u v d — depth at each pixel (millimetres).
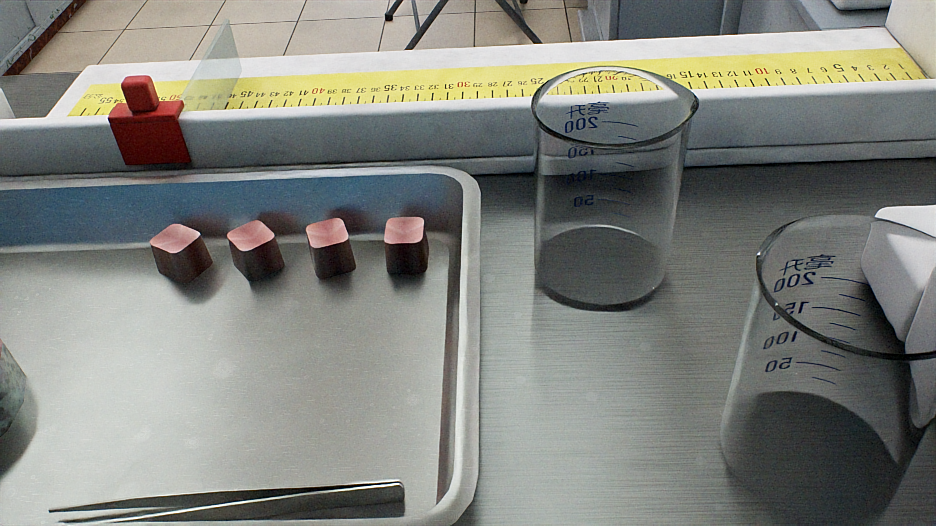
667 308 395
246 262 415
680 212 451
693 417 344
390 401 356
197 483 329
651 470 326
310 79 572
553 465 330
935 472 317
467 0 2789
